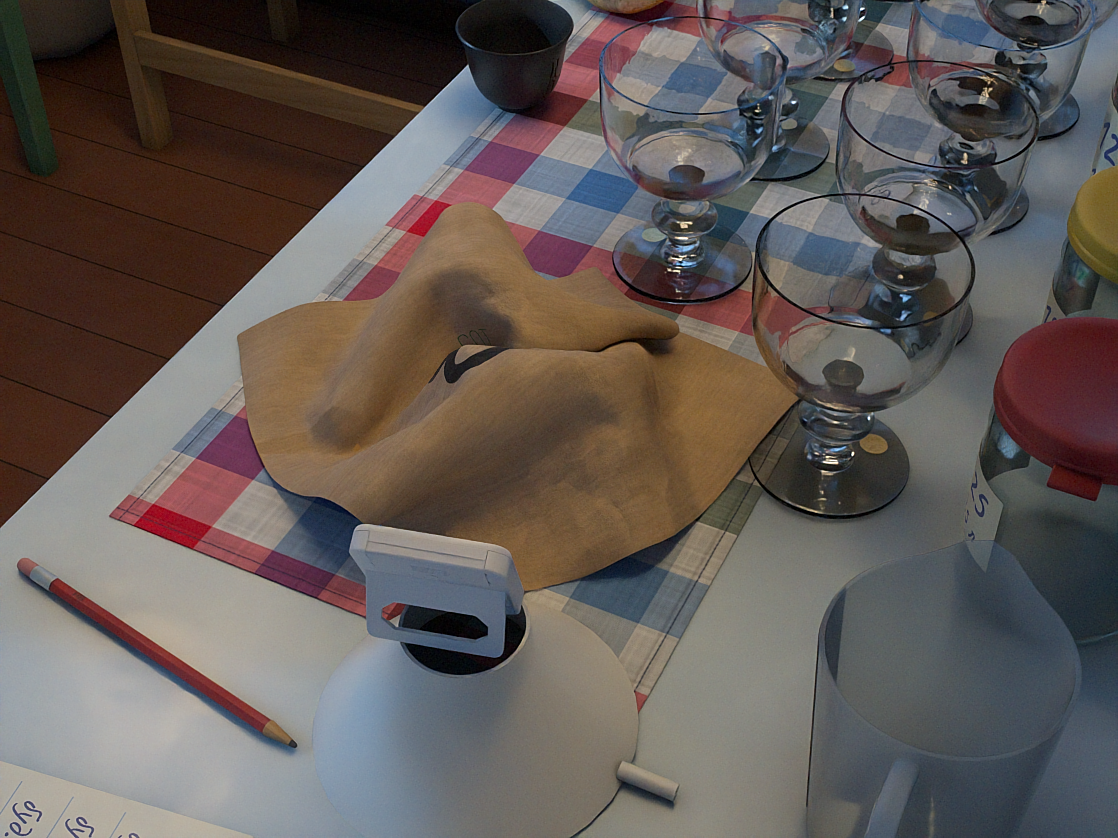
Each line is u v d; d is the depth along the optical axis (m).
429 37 2.659
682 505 0.766
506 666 0.630
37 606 0.740
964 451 0.809
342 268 0.921
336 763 0.666
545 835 0.645
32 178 2.375
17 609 0.739
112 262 2.227
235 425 0.825
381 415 0.814
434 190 0.973
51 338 2.111
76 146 2.435
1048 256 0.924
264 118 2.487
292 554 0.761
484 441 0.740
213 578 0.752
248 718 0.687
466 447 0.736
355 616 0.735
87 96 2.536
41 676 0.711
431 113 1.037
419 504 0.766
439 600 0.622
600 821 0.655
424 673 0.630
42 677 0.711
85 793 0.657
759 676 0.708
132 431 0.824
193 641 0.725
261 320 0.888
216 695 0.695
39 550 0.765
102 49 2.639
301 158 2.407
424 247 0.847
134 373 2.060
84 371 2.063
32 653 0.721
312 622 0.732
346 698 0.679
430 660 0.716
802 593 0.742
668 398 0.830
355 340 0.862
